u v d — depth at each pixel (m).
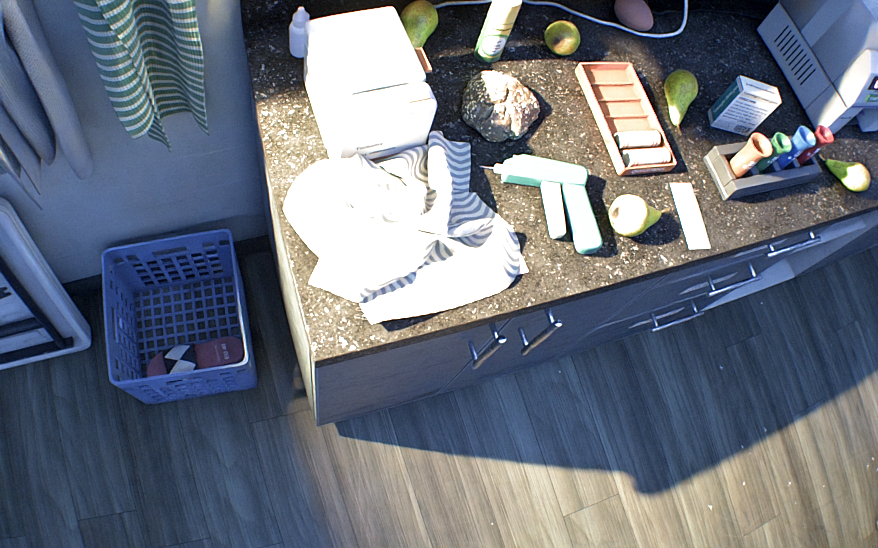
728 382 1.816
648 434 1.703
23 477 1.313
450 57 0.916
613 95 0.947
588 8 1.026
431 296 0.765
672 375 1.788
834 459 1.790
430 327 0.751
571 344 1.456
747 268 1.317
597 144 0.906
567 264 0.819
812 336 1.953
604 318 1.260
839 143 1.054
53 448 1.365
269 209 1.138
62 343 1.411
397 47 0.745
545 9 1.001
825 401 1.866
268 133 0.808
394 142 0.773
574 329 1.263
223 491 1.432
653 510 1.620
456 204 0.815
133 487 1.382
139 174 1.151
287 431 1.524
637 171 0.888
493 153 0.862
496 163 0.857
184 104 1.001
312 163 0.803
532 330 1.118
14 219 1.040
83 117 0.928
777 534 1.653
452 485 1.553
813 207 0.965
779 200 0.950
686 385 1.784
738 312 1.920
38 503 1.299
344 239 0.755
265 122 0.813
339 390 1.088
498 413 1.648
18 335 1.350
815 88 1.010
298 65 0.859
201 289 1.608
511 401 1.667
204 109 0.946
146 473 1.404
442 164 0.773
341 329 0.729
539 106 0.912
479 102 0.850
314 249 0.738
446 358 1.108
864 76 0.885
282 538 1.419
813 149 0.916
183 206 1.328
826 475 1.761
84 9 0.618
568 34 0.910
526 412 1.663
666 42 1.036
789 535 1.658
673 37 1.047
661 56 1.017
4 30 0.587
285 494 1.463
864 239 1.708
